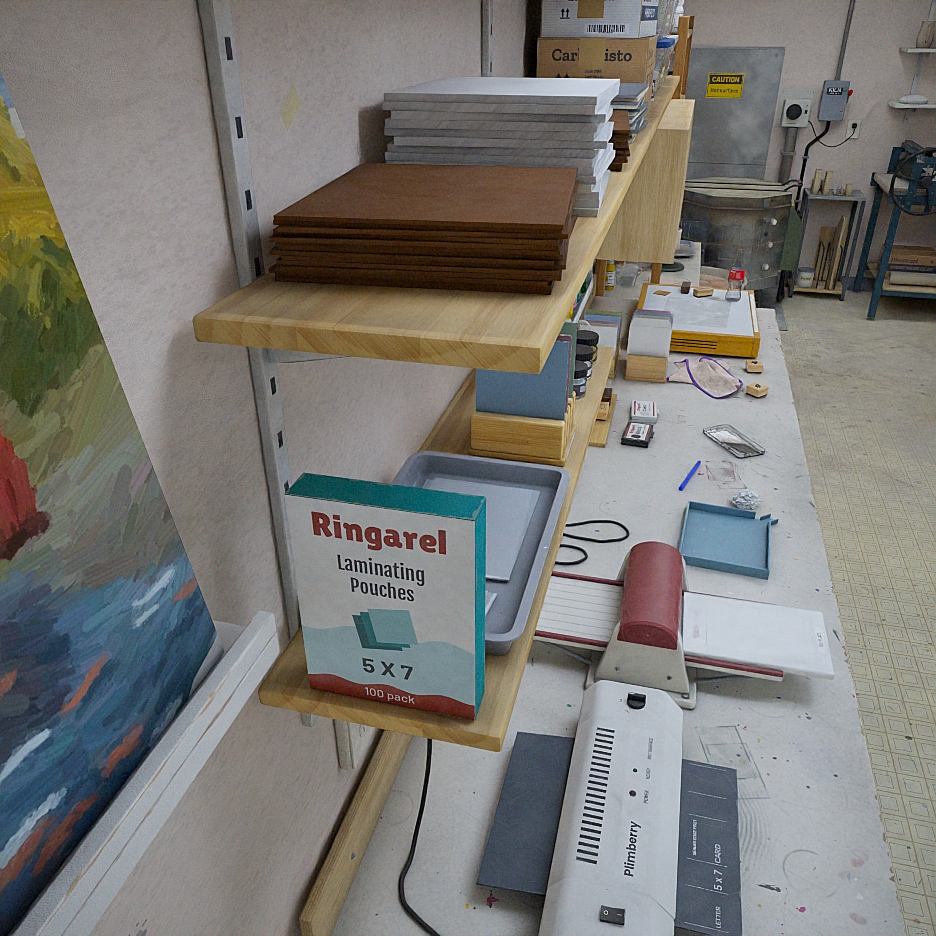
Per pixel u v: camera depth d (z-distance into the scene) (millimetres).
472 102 782
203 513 617
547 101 765
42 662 378
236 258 614
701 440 2034
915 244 5831
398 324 529
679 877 962
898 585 2940
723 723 1222
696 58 5612
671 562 1345
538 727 1217
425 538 599
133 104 486
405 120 800
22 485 371
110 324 490
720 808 1045
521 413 1057
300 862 901
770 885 995
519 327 523
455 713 679
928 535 3220
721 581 1528
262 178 643
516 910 968
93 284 471
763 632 1293
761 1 5378
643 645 1227
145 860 597
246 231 604
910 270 5505
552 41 1467
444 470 1027
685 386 2329
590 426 1162
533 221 568
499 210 600
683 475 1880
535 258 575
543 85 872
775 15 5395
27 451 374
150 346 530
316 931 890
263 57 622
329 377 817
